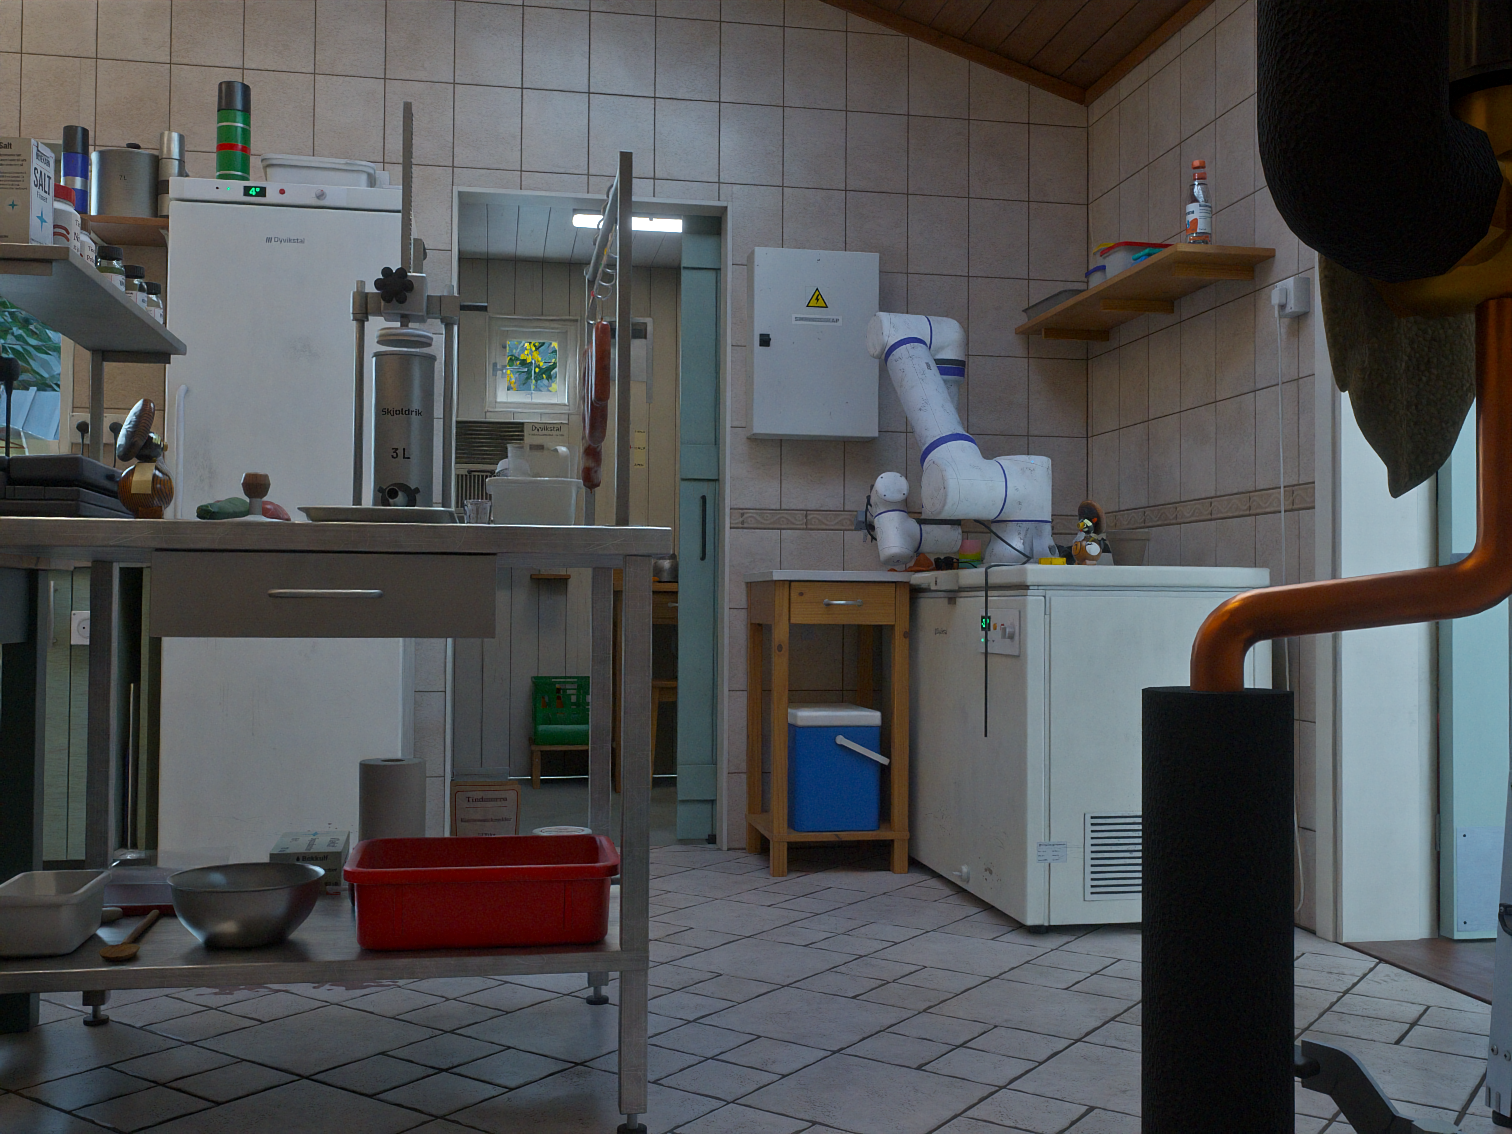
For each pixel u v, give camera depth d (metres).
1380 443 0.416
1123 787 3.420
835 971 3.063
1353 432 3.378
